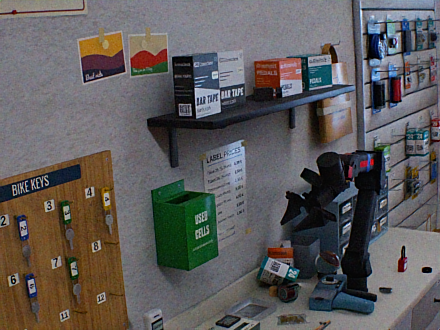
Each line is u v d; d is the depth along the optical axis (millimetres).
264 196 2221
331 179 1805
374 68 2823
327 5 2504
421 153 3147
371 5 2774
